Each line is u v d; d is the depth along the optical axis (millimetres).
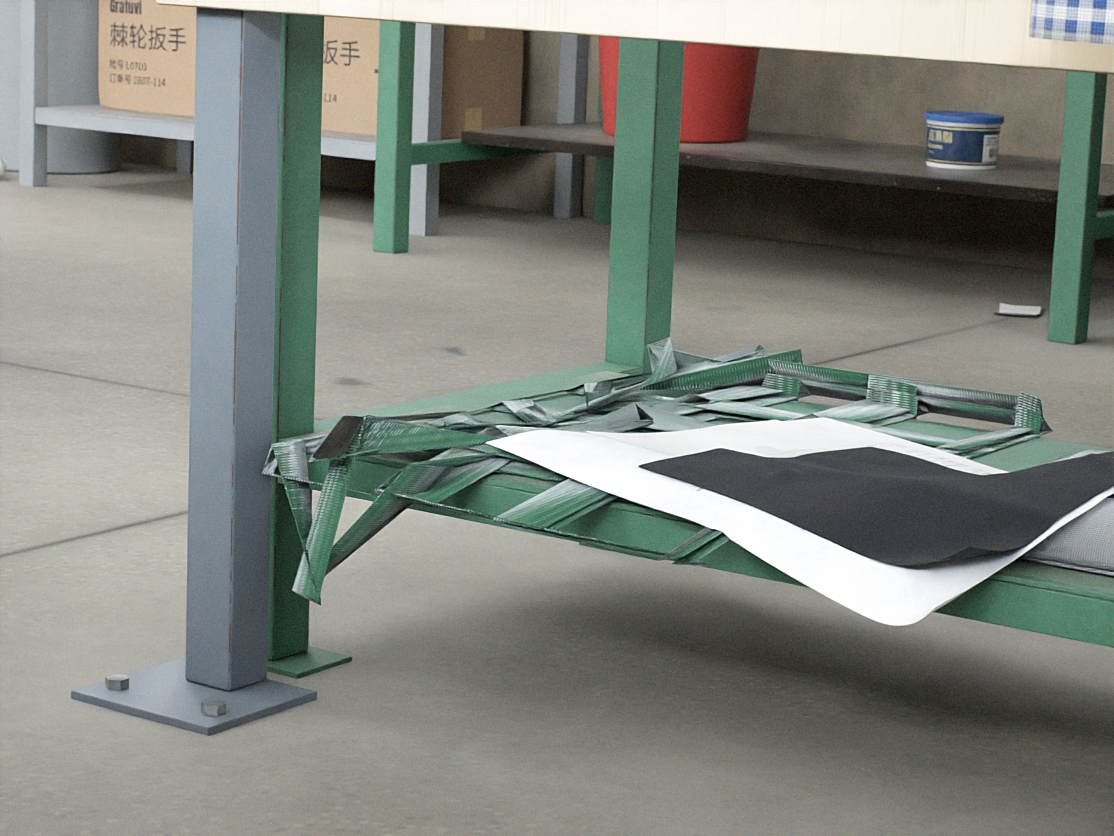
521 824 1553
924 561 1540
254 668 1782
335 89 4439
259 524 1766
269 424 1760
